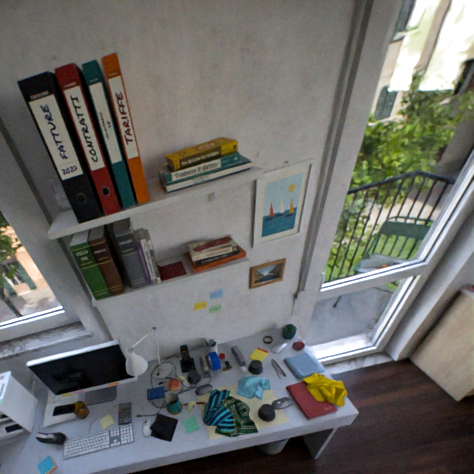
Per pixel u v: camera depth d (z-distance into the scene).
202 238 1.194
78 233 1.039
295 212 1.158
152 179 0.986
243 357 1.533
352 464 1.731
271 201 1.110
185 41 0.759
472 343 1.663
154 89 0.822
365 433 1.842
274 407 1.327
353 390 2.075
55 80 0.625
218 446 1.291
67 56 0.750
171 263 1.200
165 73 0.800
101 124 0.669
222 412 1.346
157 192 0.853
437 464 1.627
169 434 1.354
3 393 1.400
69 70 0.581
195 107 0.866
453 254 1.556
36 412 1.680
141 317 1.483
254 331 1.693
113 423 1.487
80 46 0.740
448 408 1.830
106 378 1.537
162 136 0.909
